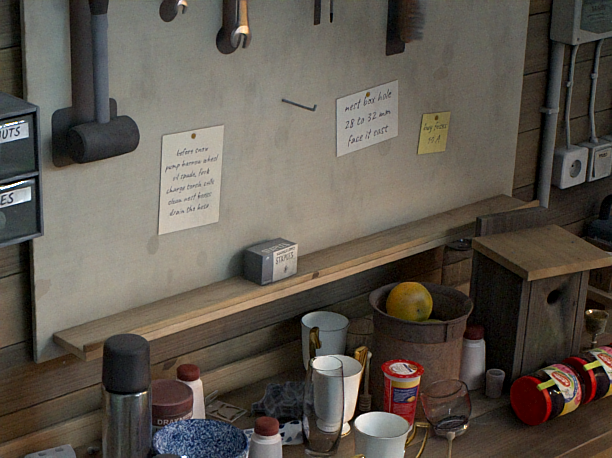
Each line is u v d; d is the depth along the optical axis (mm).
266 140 2463
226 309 2423
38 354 2351
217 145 2403
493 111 2770
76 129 2171
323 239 2629
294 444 2469
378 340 2537
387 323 2494
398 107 2616
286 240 2528
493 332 2619
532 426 2503
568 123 2938
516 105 2803
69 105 2209
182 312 2408
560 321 2577
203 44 2311
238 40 2349
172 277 2455
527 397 2491
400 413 2475
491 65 2720
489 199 2845
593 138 2987
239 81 2382
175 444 2370
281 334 2692
